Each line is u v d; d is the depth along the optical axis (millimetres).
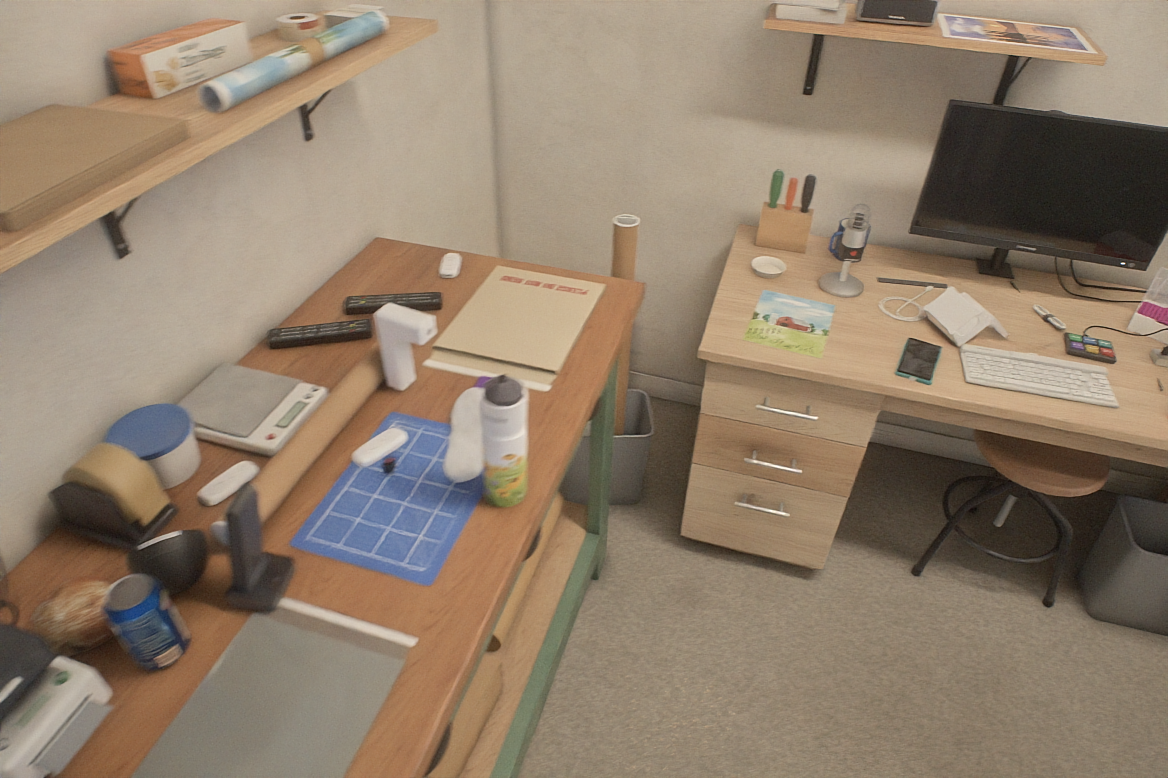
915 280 1935
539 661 1665
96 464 952
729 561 2137
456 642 920
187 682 870
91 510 990
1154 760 1696
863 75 1868
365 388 1241
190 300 1216
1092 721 1771
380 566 1004
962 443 2429
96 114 870
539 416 1251
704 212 2224
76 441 1055
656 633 1951
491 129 2249
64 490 979
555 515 1922
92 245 1016
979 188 1711
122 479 958
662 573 2101
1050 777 1667
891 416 2461
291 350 1384
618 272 1822
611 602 2024
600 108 2126
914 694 1825
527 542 1066
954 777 1668
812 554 1999
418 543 1036
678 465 2436
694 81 2003
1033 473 1771
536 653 1680
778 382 1694
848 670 1875
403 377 1280
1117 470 2319
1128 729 1755
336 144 1514
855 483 2385
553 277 1582
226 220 1258
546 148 2252
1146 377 1628
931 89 1839
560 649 1728
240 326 1347
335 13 1257
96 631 885
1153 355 1674
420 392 1295
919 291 1892
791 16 1627
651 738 1733
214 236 1238
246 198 1293
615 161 2211
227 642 912
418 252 1678
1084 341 1702
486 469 1059
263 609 942
